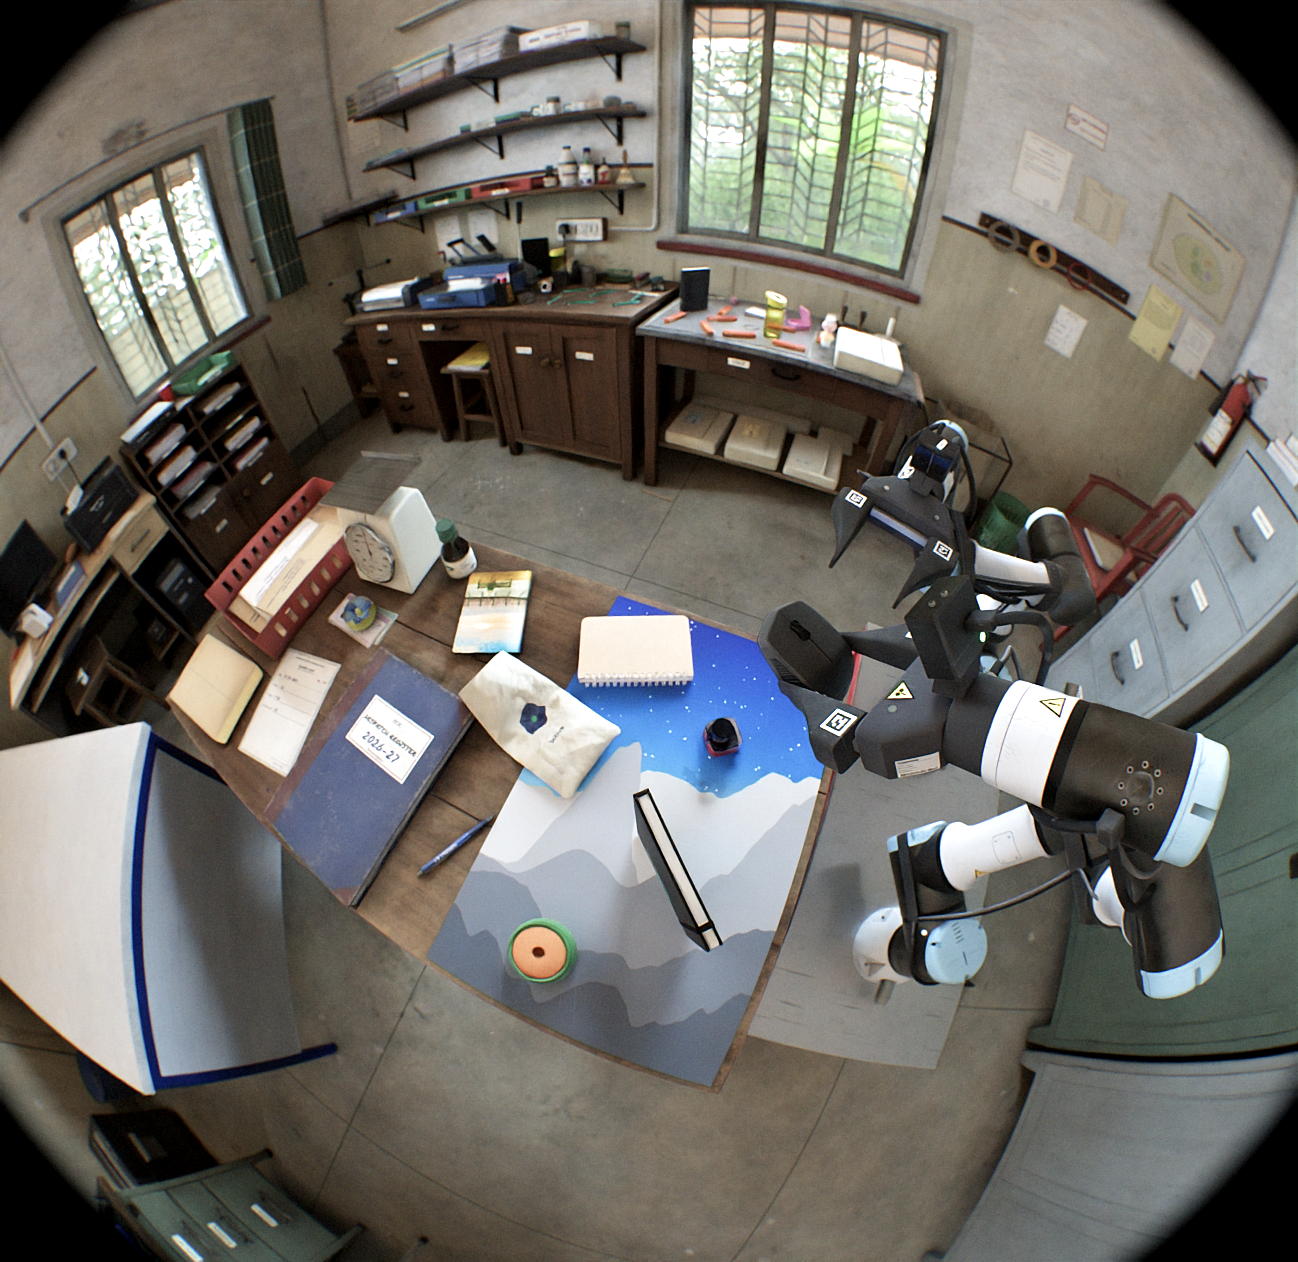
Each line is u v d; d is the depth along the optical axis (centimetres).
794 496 203.7
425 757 55.6
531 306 152.2
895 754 24.1
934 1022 45.2
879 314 148.6
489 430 237.5
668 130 114.1
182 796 63.9
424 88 90.5
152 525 110.6
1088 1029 50.4
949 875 41.2
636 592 170.6
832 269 140.5
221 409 158.7
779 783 56.3
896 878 48.5
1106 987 54.3
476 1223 44.4
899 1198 44.9
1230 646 49.1
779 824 53.2
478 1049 83.2
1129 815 11.6
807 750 58.8
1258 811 30.8
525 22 73.9
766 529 190.5
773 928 45.7
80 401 76.5
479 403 257.3
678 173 131.8
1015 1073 64.0
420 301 160.0
